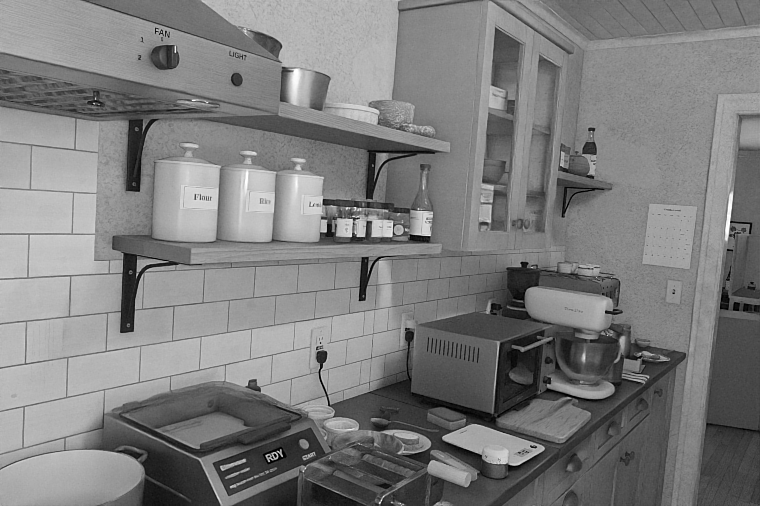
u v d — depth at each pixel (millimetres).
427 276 2228
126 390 1304
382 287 2011
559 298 2186
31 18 624
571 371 2137
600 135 3235
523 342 1879
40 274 1138
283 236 1416
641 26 2933
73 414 1217
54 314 1166
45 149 1121
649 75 3089
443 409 1794
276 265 1618
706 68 2940
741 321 4741
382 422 1724
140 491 1022
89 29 672
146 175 1299
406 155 1813
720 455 4213
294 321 1695
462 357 1830
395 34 1939
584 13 2806
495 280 2682
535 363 2018
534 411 1882
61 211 1156
